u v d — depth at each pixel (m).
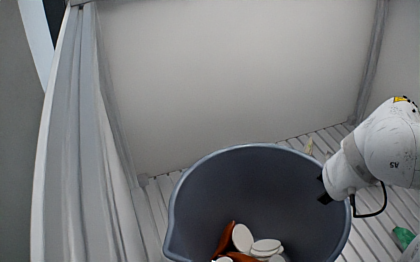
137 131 0.818
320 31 0.815
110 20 0.620
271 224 0.714
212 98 0.835
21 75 0.608
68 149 0.158
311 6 0.756
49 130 0.163
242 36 0.750
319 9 0.769
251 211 0.711
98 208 0.120
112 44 0.654
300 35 0.803
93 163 0.141
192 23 0.688
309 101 0.966
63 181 0.133
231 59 0.781
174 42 0.702
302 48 0.831
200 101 0.828
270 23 0.752
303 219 0.636
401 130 0.279
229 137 0.942
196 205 0.612
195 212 0.614
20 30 0.549
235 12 0.705
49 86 0.202
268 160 0.627
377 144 0.295
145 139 0.842
